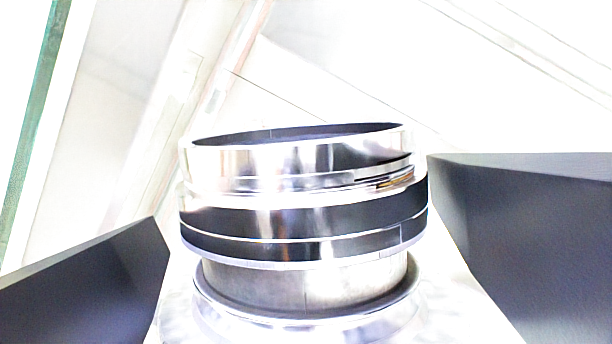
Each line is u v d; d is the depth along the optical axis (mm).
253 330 53
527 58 905
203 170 54
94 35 94
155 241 72
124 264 60
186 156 57
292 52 114
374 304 53
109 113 102
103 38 94
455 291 66
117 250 59
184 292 76
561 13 82
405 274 60
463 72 111
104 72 98
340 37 111
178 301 72
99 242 56
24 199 1223
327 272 51
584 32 83
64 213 117
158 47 94
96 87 100
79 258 52
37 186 1197
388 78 114
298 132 86
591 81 103
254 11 431
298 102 479
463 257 54
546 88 111
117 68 97
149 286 66
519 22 87
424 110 117
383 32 109
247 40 460
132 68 97
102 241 57
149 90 99
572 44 85
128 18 92
